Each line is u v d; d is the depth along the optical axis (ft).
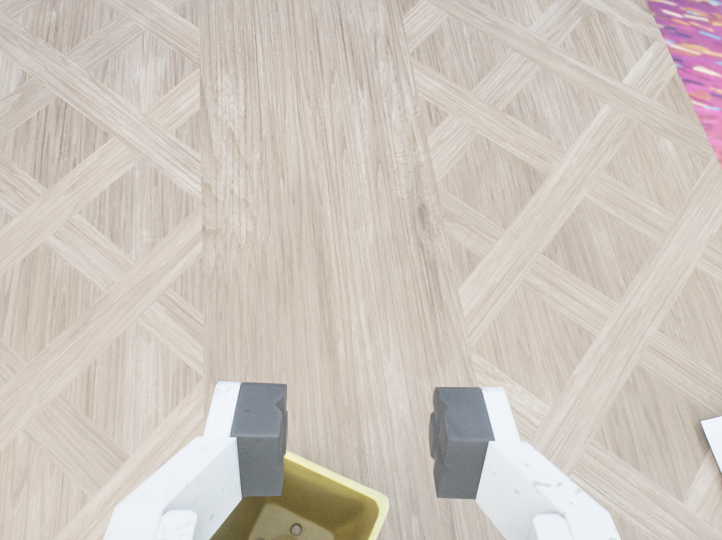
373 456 1.306
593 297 1.491
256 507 1.221
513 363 1.409
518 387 1.385
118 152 1.610
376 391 1.367
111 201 1.546
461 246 1.535
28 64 1.724
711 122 1.751
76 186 1.560
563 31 1.875
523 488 0.369
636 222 1.590
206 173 1.595
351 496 1.051
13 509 1.229
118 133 1.637
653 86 1.795
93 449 1.286
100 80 1.711
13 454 1.274
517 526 0.384
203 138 1.642
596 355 1.427
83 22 1.802
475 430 0.397
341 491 1.051
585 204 1.606
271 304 1.445
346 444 1.314
